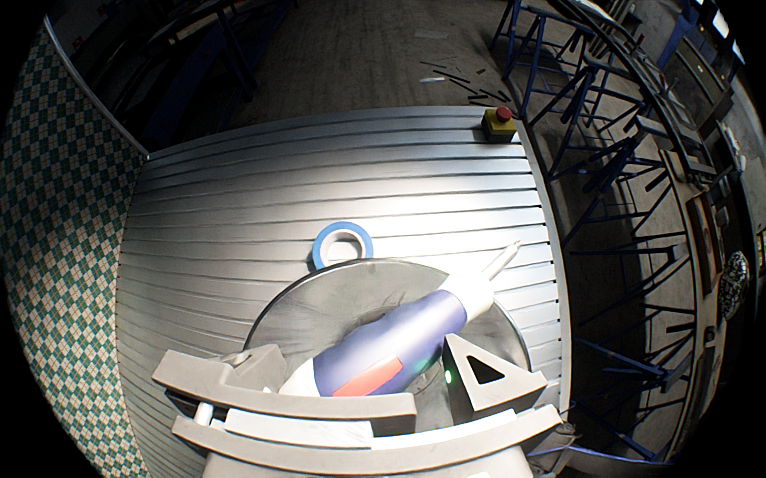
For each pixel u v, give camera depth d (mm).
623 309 1042
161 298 484
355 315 428
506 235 520
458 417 82
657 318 940
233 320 481
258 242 553
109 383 288
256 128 677
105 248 467
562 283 468
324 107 1737
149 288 494
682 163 458
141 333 437
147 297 483
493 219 536
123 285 493
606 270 1166
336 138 639
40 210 169
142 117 834
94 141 406
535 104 1697
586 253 1075
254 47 1901
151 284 511
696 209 396
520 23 2296
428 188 572
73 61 788
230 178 628
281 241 552
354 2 2531
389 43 2043
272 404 50
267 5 2411
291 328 239
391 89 1775
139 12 1581
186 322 462
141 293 487
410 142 623
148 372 388
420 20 2236
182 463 262
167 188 636
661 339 855
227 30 1317
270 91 1871
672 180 507
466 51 1973
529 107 1682
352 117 665
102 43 1140
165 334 444
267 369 87
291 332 242
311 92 1816
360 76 1856
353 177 592
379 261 199
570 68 1939
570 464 143
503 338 191
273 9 2298
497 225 530
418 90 1761
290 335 243
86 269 359
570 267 1206
